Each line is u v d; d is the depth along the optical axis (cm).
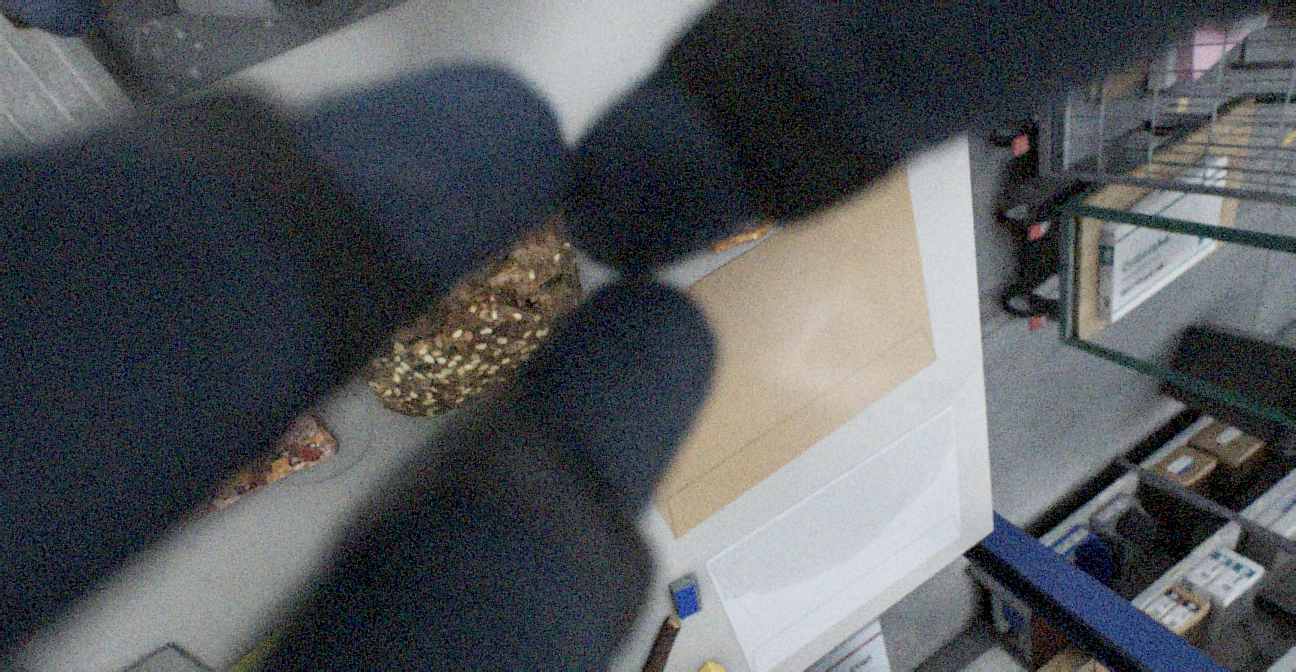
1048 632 55.1
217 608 27.4
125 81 82.2
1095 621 48.1
